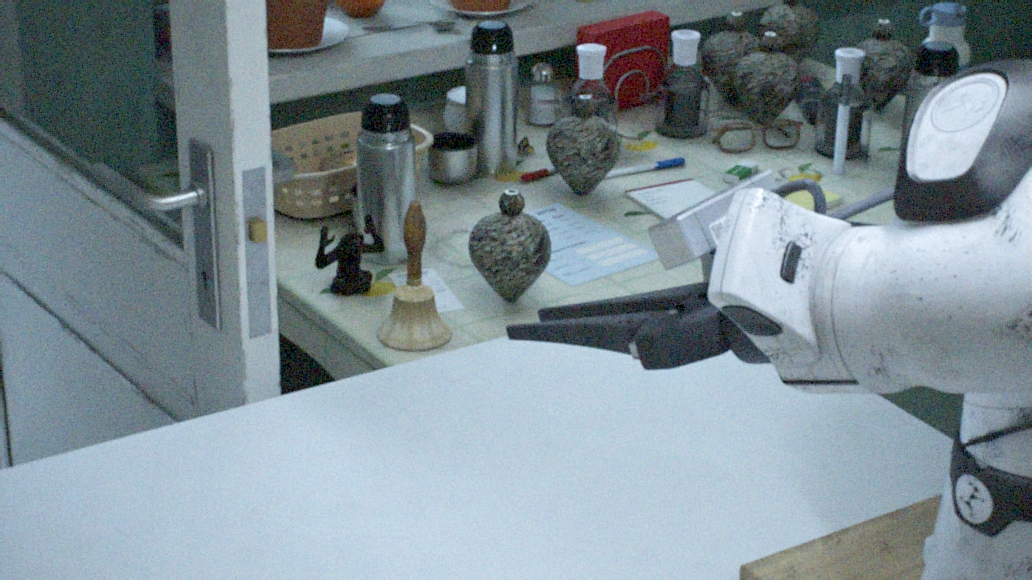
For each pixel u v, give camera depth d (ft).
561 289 7.604
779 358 3.392
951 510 4.921
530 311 7.422
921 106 3.367
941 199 3.236
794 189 3.486
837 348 3.316
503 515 5.479
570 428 5.937
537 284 7.642
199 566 5.223
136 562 5.236
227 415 5.978
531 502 5.545
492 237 7.286
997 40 11.687
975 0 11.455
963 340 3.148
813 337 3.331
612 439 5.880
